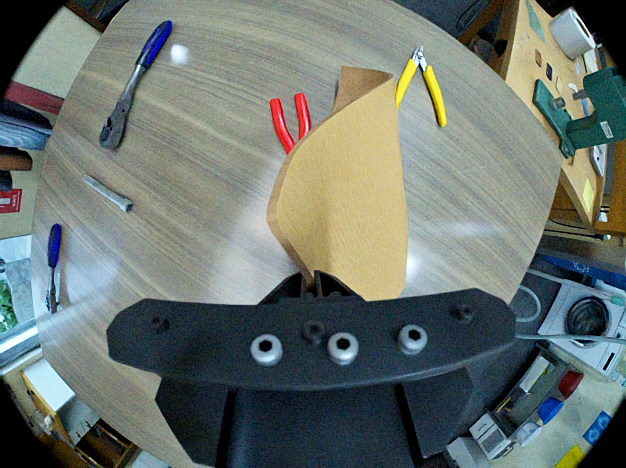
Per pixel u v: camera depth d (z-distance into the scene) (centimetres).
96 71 20.1
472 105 22.9
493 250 25.9
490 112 23.0
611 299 33.8
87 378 29.5
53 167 22.3
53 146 21.7
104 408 31.1
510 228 25.5
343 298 5.6
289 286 10.6
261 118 23.2
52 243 22.3
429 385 5.5
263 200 24.5
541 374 118.6
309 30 21.3
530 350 129.7
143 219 24.5
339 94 22.0
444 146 23.9
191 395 5.1
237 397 5.1
